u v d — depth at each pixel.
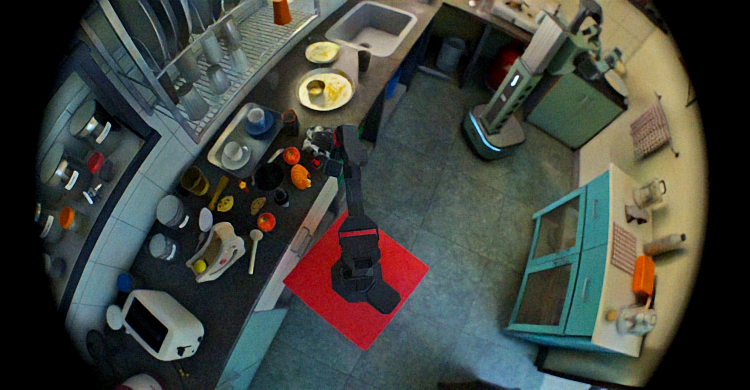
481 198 2.000
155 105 0.712
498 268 1.793
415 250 1.807
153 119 0.741
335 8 1.537
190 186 0.964
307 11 1.292
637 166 1.316
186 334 0.668
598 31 1.310
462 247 1.838
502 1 1.681
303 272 1.032
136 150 0.530
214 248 0.822
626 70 1.627
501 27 1.670
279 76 1.265
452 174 2.059
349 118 1.187
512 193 2.042
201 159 1.053
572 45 1.072
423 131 2.194
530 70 1.335
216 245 0.825
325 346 1.513
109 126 0.483
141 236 0.866
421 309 1.653
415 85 2.397
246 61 0.766
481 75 2.562
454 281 1.740
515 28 1.690
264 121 1.108
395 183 1.989
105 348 0.576
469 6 1.735
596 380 0.945
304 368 1.442
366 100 1.236
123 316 0.599
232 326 0.812
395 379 1.457
